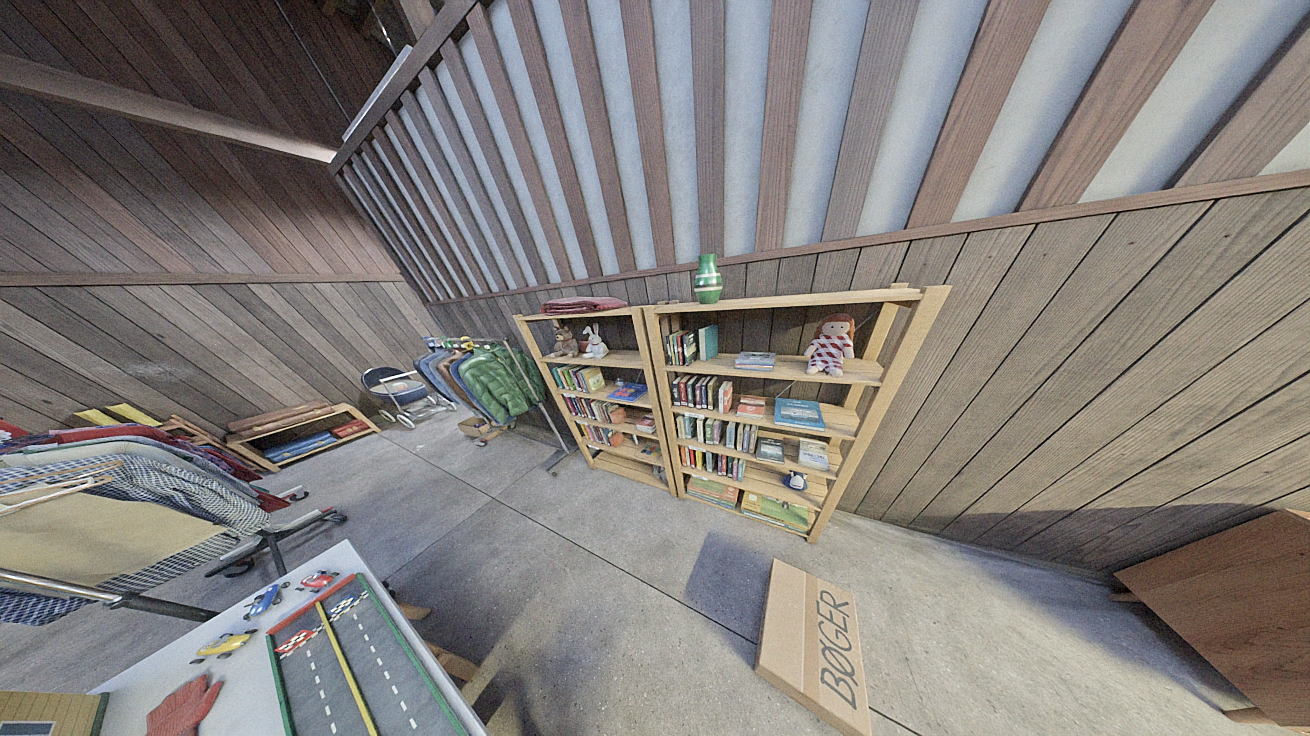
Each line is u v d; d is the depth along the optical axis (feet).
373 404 11.174
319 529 5.831
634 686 3.029
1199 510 2.608
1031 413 2.746
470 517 5.730
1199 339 2.004
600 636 3.505
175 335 7.320
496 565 4.610
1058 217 1.950
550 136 3.245
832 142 2.305
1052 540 3.454
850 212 2.454
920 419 3.283
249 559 5.125
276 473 8.270
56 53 5.775
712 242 3.145
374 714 1.808
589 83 2.752
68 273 6.112
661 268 3.601
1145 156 1.732
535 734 2.764
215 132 5.799
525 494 6.249
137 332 6.881
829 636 2.752
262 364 8.623
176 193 7.080
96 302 6.426
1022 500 3.317
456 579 4.441
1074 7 1.562
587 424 5.484
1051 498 3.155
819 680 2.462
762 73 2.248
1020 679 2.796
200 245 7.460
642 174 3.123
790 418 3.264
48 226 5.914
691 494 5.436
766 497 4.900
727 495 4.919
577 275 4.494
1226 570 2.509
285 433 9.225
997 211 2.131
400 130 4.216
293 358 9.163
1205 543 2.646
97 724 1.899
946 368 2.845
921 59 1.882
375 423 11.313
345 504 6.543
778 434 4.351
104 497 2.614
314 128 8.910
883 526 4.592
